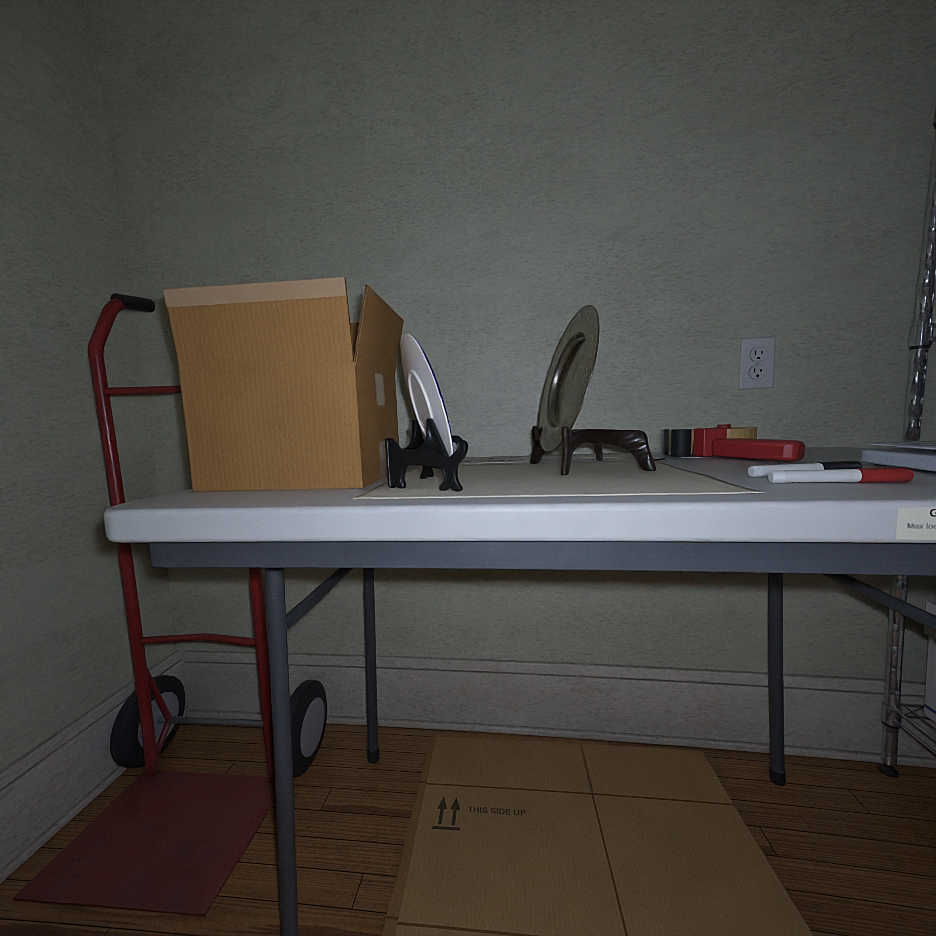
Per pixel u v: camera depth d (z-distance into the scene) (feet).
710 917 2.311
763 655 3.462
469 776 3.213
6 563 2.844
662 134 3.117
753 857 2.601
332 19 3.316
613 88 3.123
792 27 2.951
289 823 2.135
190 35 3.469
